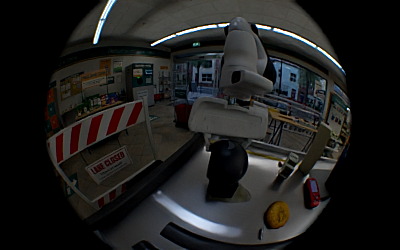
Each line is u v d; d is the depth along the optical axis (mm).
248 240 64
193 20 1913
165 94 5155
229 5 1011
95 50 1389
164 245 63
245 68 158
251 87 139
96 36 820
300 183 151
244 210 148
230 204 172
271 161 292
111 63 2305
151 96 3807
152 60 4022
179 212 153
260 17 1087
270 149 358
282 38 1536
